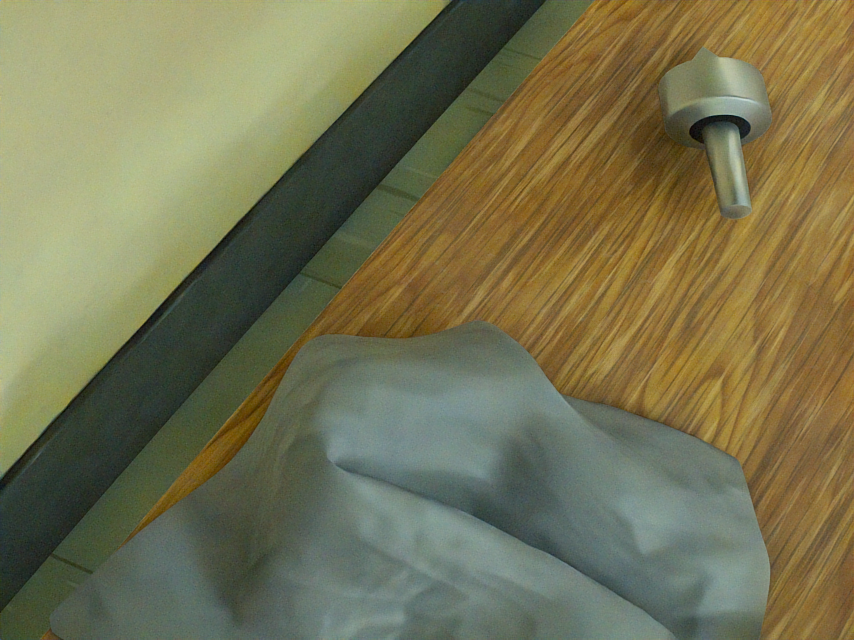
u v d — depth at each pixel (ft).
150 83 2.163
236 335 2.891
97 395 2.497
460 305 2.121
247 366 2.888
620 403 2.036
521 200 2.226
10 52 1.825
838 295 2.138
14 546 2.509
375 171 3.076
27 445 2.415
